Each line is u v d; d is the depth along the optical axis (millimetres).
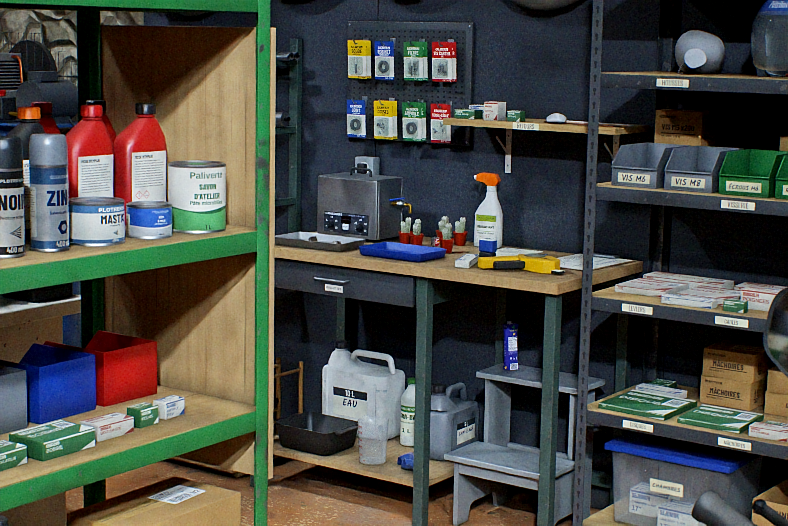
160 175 2895
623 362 4948
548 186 5106
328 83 5614
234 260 2918
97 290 3152
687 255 4832
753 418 4386
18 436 2543
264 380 2889
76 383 2816
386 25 5406
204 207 2763
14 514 3901
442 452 5110
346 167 5610
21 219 2433
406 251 5007
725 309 4256
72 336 6223
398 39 5381
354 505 5124
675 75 4235
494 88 5188
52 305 3855
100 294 3148
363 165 5476
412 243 5115
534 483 4732
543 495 4593
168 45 2955
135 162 2841
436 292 4884
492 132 5213
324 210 5334
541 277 4549
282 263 5100
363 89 5500
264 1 2770
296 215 5746
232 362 2953
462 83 5242
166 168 2997
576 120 5013
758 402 4596
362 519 4977
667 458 4472
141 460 2629
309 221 5747
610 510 4748
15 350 3844
